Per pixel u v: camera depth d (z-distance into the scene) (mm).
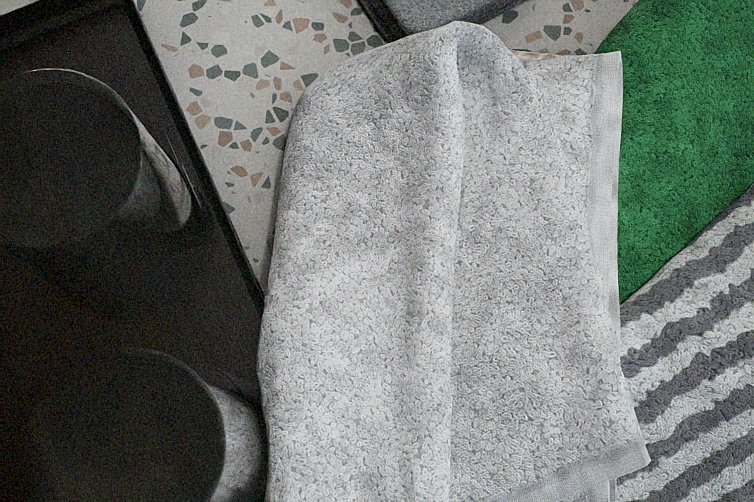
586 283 325
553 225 332
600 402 314
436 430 328
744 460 326
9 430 379
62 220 398
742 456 326
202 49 416
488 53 346
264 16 420
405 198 352
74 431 379
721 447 326
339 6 421
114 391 383
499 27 419
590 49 417
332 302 345
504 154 347
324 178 365
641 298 334
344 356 339
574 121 351
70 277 393
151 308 390
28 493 374
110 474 376
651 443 329
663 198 352
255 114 410
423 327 333
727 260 331
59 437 379
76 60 414
